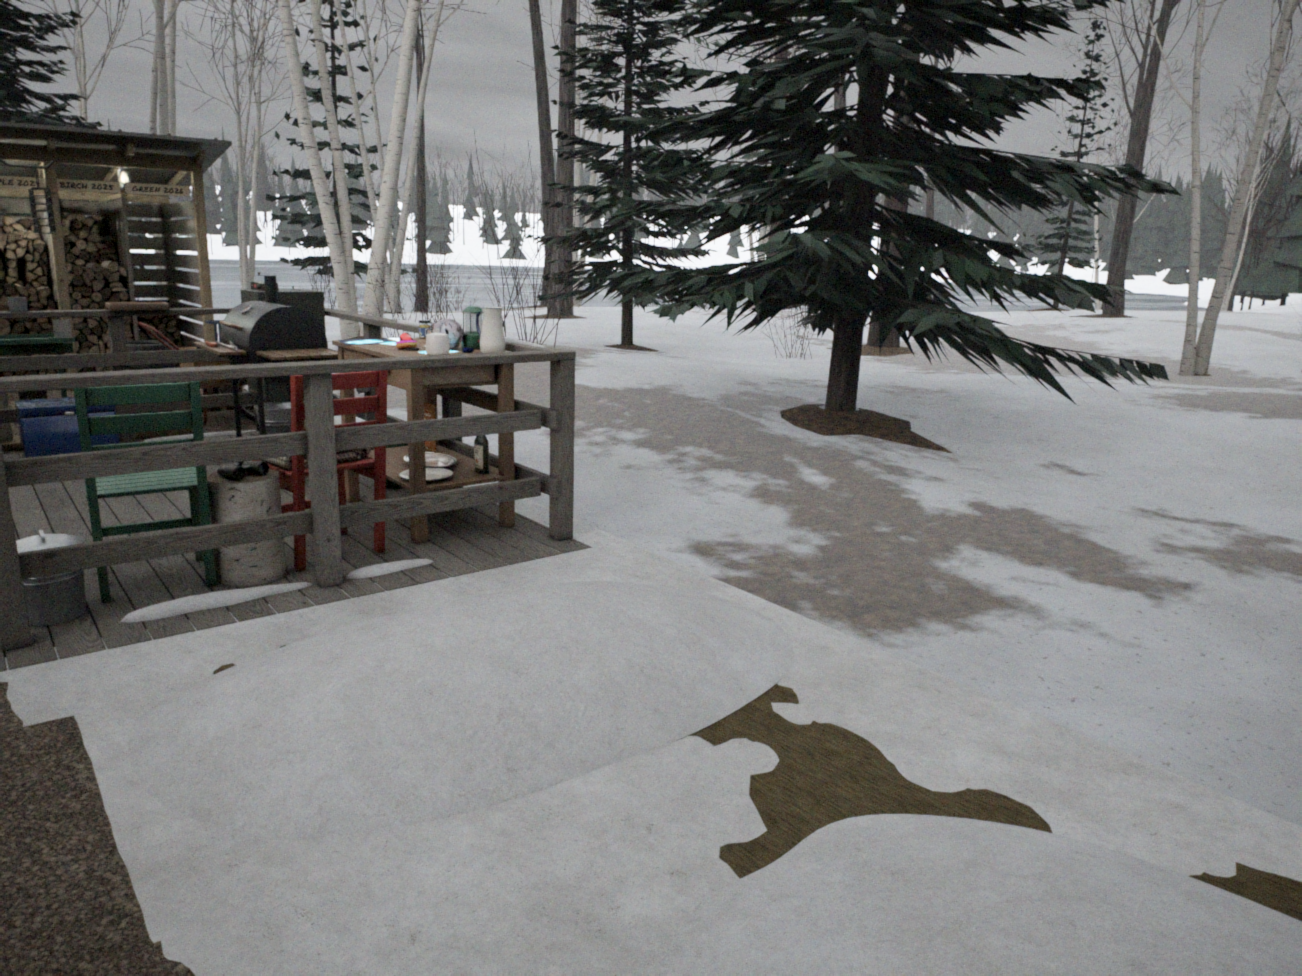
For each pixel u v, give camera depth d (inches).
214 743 92.52
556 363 163.48
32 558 118.58
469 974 67.31
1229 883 80.09
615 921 73.47
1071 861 77.01
